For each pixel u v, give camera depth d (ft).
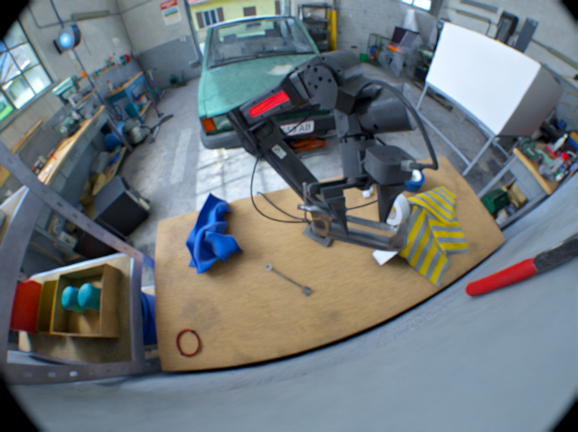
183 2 8.084
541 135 7.257
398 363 0.420
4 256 0.302
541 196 2.591
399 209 1.687
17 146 2.061
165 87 13.063
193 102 10.265
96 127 5.040
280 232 1.923
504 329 0.246
